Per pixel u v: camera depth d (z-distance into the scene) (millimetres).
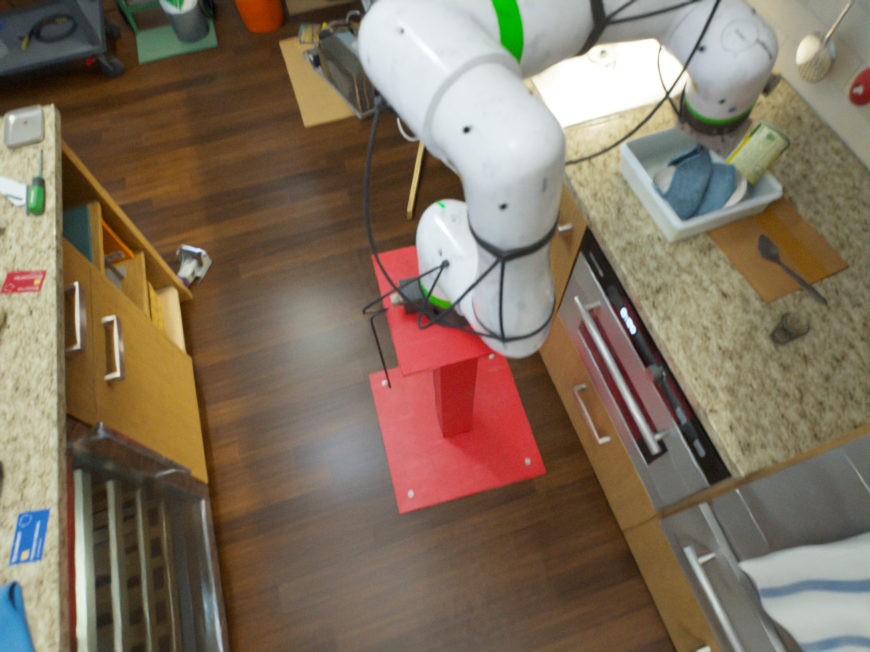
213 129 2645
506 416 1938
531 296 734
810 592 752
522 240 597
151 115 2701
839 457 739
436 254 928
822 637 791
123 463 1281
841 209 1198
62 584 909
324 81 2772
